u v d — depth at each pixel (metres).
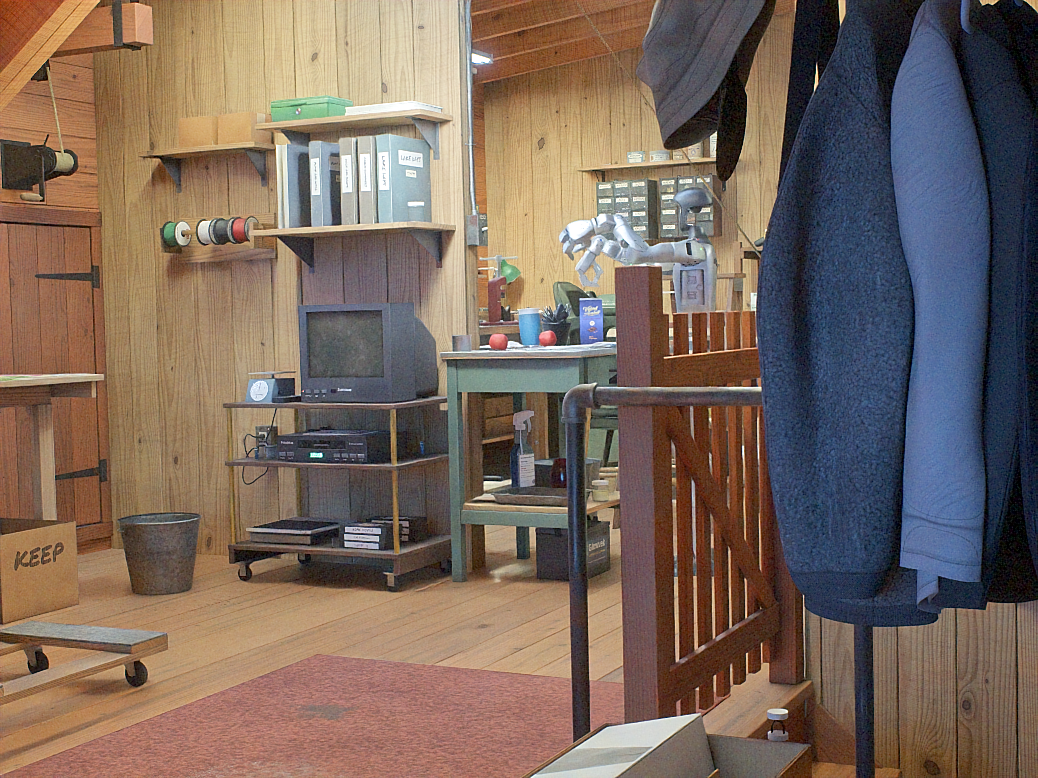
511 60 8.402
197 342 5.784
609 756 2.162
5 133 5.529
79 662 3.582
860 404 1.709
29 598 4.653
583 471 2.722
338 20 5.419
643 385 2.749
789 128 1.937
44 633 3.806
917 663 3.532
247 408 5.696
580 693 2.735
